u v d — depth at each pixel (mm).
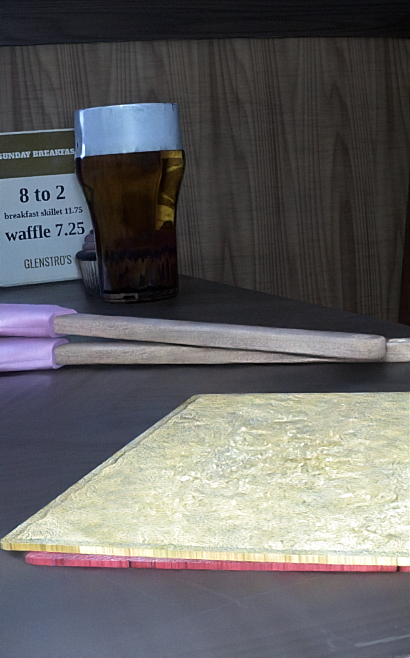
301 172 1399
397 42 1423
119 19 1287
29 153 1010
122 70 1304
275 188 1390
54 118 1283
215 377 496
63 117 1287
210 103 1347
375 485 298
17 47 1258
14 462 366
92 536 272
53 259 1032
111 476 327
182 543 262
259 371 503
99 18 1279
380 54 1417
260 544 257
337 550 249
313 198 1410
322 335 482
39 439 397
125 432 400
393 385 449
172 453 349
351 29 1391
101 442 387
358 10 1391
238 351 519
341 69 1401
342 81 1403
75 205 1034
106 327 546
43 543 268
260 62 1362
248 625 220
